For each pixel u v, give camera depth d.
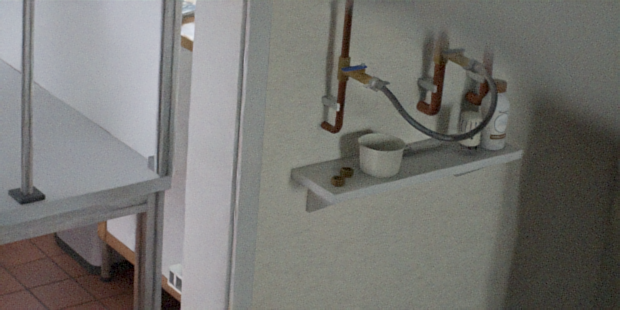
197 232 2.782
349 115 2.774
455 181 3.024
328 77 2.708
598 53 0.119
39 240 4.614
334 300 2.928
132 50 3.251
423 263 3.053
